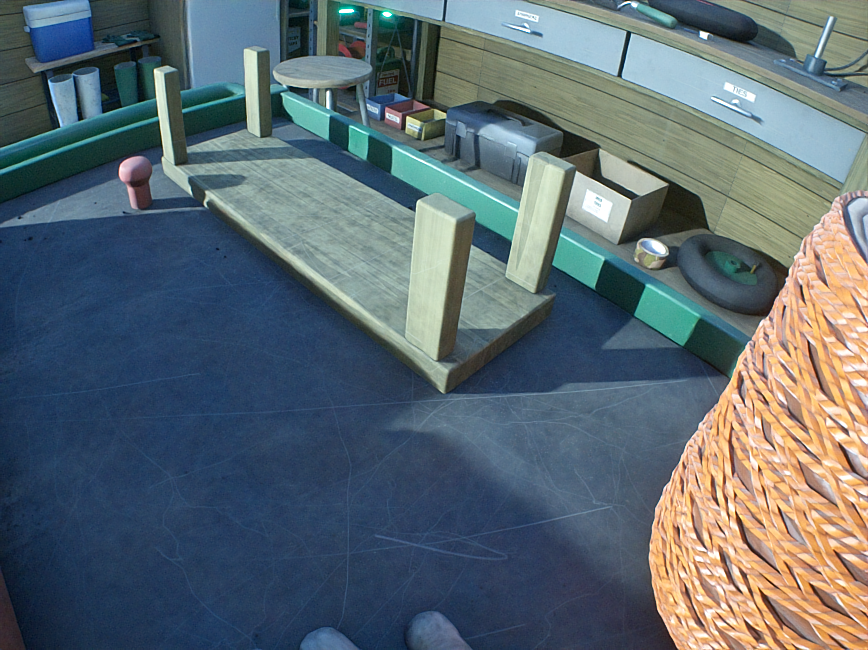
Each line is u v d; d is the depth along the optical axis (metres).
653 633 0.189
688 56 1.090
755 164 1.618
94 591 0.178
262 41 2.730
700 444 0.194
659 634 0.188
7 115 2.343
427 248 0.244
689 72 1.107
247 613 0.185
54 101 2.110
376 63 2.423
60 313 0.299
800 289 0.142
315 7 2.441
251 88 0.449
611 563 0.215
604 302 0.358
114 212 0.393
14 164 0.436
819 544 0.114
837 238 0.123
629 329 0.338
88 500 0.209
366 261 0.338
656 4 1.294
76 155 0.433
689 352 0.328
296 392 0.275
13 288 0.312
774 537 0.131
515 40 1.414
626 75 1.230
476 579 0.207
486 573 0.209
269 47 2.783
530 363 0.307
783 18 1.323
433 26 2.316
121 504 0.212
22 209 0.390
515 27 1.344
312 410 0.267
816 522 0.116
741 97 1.041
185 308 0.315
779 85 0.948
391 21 2.373
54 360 0.269
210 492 0.224
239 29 2.589
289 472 0.238
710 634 0.157
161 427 0.247
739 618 0.142
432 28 2.319
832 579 0.112
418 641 0.174
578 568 0.213
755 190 1.657
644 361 0.316
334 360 0.295
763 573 0.132
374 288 0.319
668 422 0.280
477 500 0.236
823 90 0.935
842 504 0.106
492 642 0.186
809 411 0.119
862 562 0.103
